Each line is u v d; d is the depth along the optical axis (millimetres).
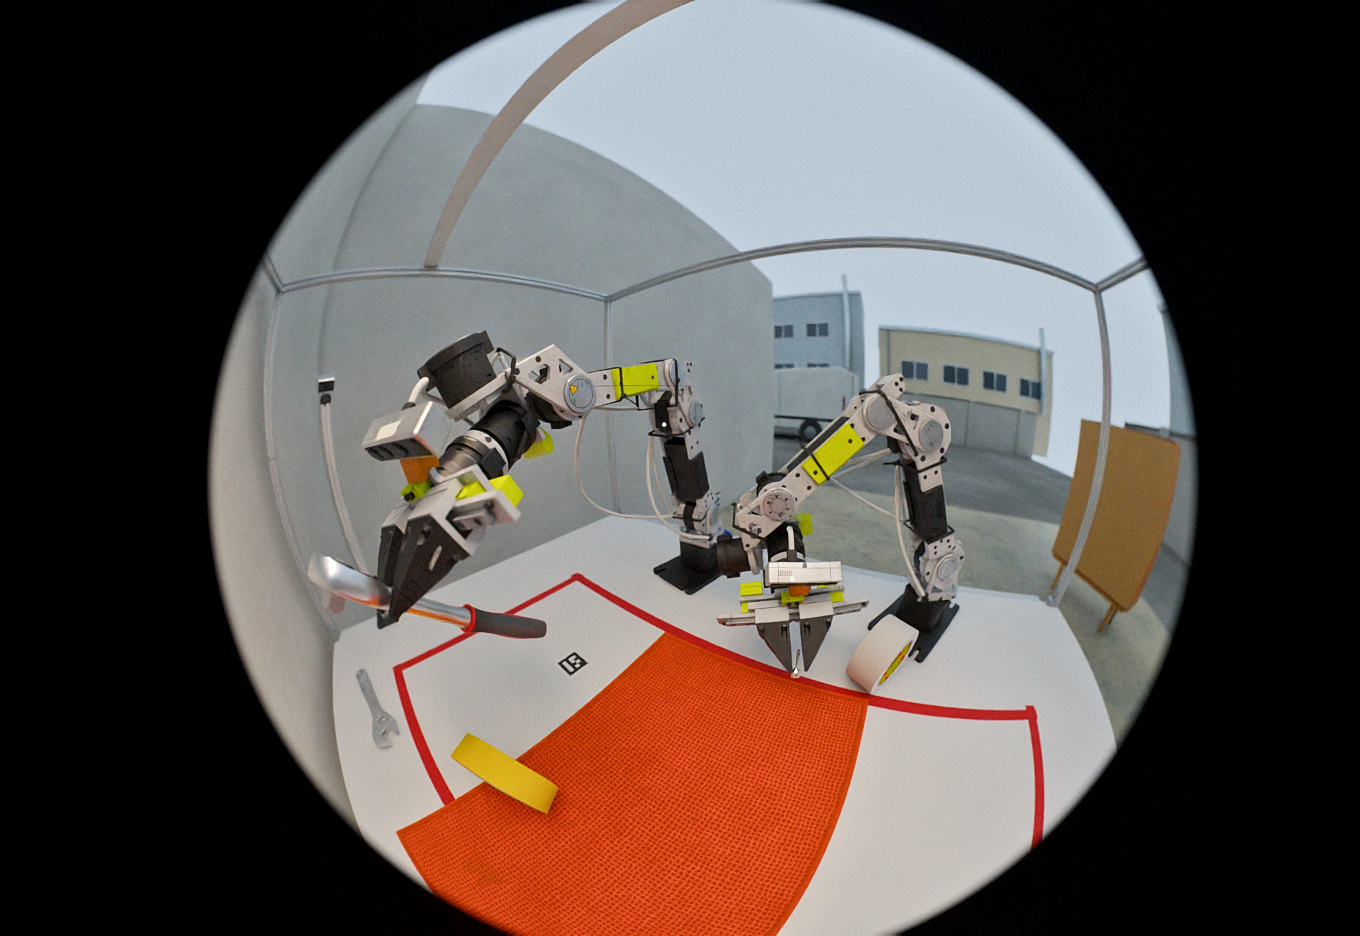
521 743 210
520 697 280
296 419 200
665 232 1591
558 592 538
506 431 218
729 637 438
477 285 785
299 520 197
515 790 108
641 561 681
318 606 170
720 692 327
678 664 379
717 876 82
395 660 243
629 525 889
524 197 758
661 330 1795
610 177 1073
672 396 458
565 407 263
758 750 236
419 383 139
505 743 202
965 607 403
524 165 650
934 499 322
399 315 547
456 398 178
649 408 454
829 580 292
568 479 1410
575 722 261
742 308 2693
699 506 552
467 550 135
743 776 203
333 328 312
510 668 326
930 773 140
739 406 2920
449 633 356
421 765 109
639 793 179
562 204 936
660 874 83
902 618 407
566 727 250
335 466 229
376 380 544
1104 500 550
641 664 375
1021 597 363
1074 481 846
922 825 79
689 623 473
